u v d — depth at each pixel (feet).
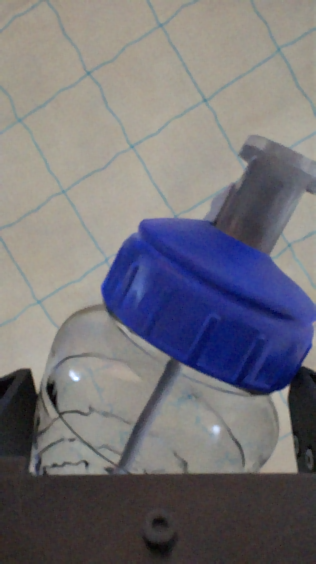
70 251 1.295
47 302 1.314
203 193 1.250
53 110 1.262
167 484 0.234
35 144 1.275
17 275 1.313
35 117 1.268
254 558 0.207
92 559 0.207
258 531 0.216
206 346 0.388
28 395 0.454
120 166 1.262
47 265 1.304
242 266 0.399
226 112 1.226
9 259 1.311
